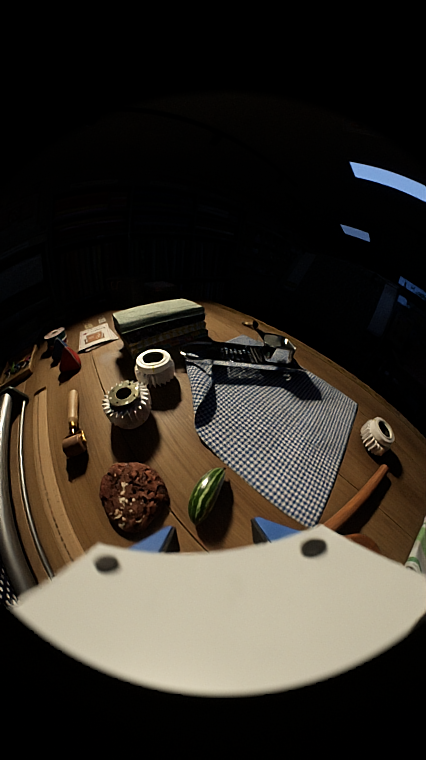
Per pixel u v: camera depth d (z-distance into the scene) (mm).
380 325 1085
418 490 176
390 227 807
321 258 1366
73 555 87
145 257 1508
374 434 241
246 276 2606
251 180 1095
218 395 321
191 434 255
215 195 1279
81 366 333
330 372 446
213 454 236
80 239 827
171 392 312
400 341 886
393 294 963
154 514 156
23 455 150
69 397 234
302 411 318
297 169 608
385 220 739
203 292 2448
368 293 1123
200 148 440
